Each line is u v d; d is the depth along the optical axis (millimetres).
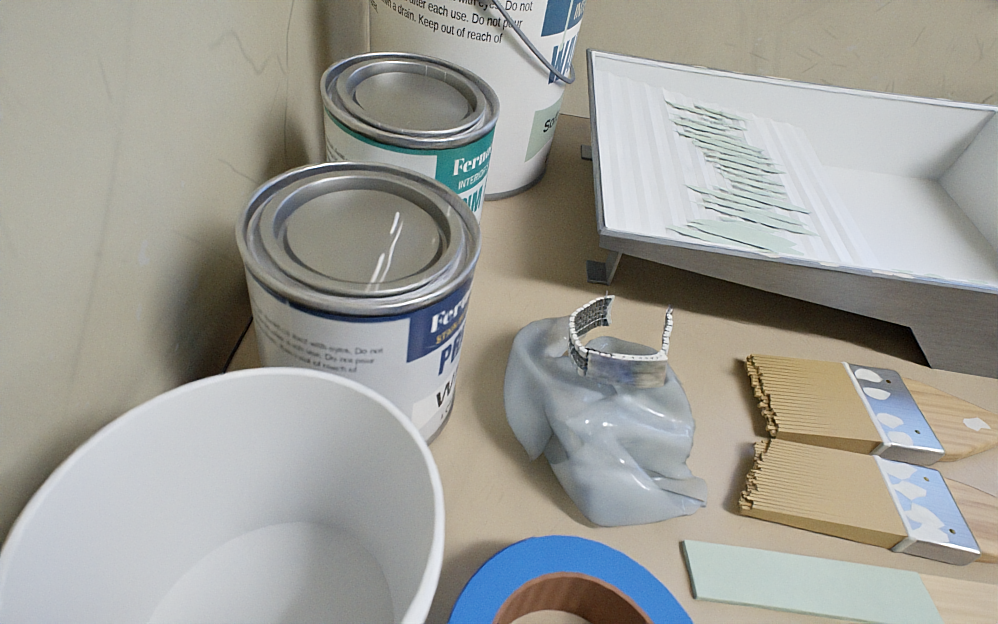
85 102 248
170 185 316
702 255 406
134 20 272
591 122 497
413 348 279
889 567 349
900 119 624
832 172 650
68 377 263
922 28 1029
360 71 396
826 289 421
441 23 435
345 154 369
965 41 1041
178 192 325
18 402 238
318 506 296
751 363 427
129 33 269
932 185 656
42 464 259
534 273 475
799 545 348
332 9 557
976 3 1005
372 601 285
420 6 434
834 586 331
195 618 272
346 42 619
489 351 410
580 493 347
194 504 266
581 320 370
